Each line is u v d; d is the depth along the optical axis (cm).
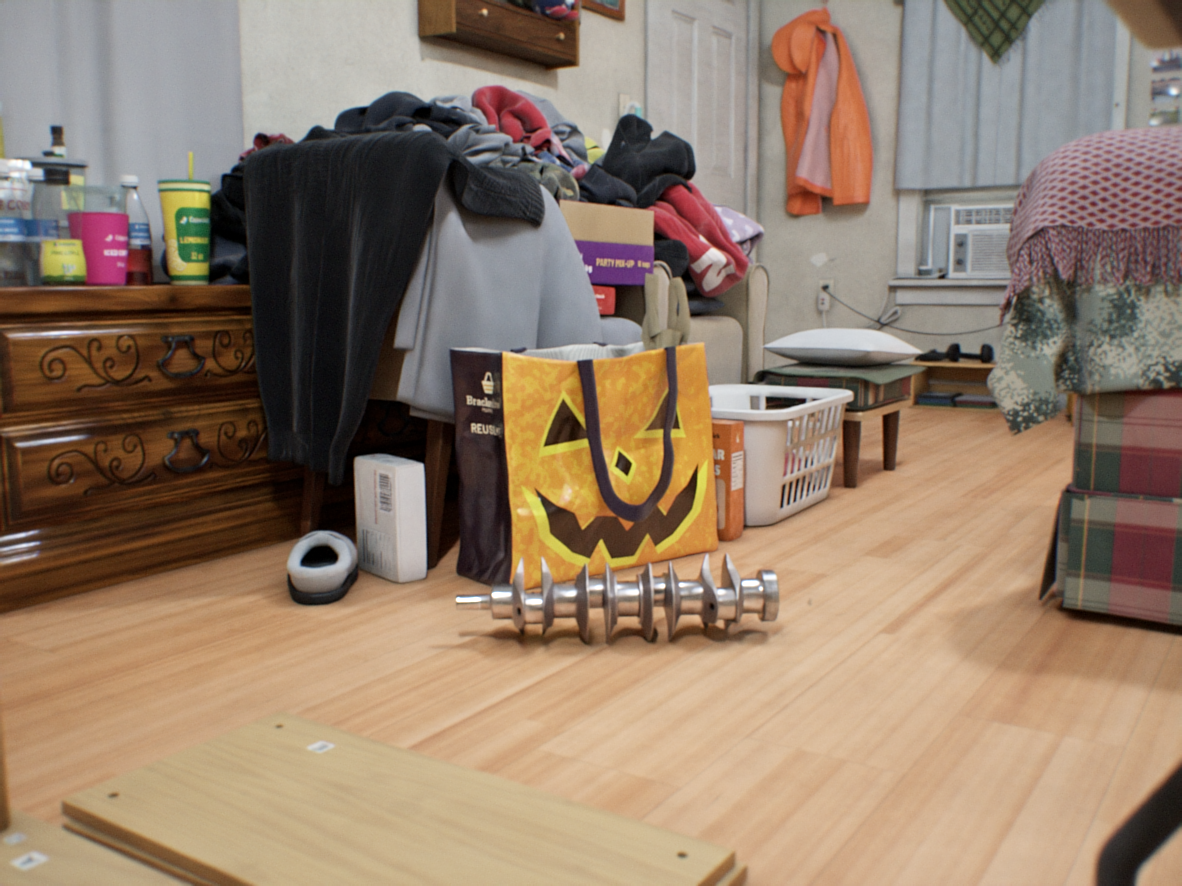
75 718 141.1
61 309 189.9
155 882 93.8
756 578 171.4
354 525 251.1
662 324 281.9
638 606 168.1
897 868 104.2
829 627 176.0
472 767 126.3
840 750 130.2
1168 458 170.5
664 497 212.9
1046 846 108.0
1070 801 117.3
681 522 217.7
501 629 175.9
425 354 200.9
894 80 490.1
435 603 190.3
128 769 126.3
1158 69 434.9
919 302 494.3
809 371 292.4
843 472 292.6
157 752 130.8
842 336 291.5
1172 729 135.7
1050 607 185.9
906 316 499.7
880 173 498.3
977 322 483.3
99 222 202.4
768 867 104.5
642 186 291.0
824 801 117.6
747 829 111.7
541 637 171.9
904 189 491.8
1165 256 165.6
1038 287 174.6
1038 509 264.0
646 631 167.9
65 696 148.6
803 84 509.6
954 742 132.3
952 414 446.6
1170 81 433.1
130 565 205.3
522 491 195.2
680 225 290.1
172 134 252.6
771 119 522.9
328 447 215.6
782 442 243.4
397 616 183.0
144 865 96.5
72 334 193.2
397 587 200.3
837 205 497.8
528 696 147.6
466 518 207.2
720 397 294.7
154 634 174.5
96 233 202.6
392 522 201.5
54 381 190.8
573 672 156.5
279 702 146.1
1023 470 317.0
